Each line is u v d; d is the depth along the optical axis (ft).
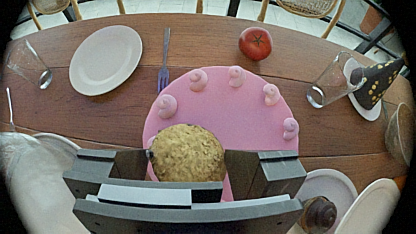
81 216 0.194
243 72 0.753
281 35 1.238
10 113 0.922
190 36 1.172
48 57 1.086
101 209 0.196
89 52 1.077
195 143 0.578
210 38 1.176
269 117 0.744
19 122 0.913
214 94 0.757
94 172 0.261
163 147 0.549
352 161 0.986
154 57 1.110
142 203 0.216
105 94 1.021
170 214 0.207
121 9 2.166
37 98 0.981
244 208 0.220
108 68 1.047
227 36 1.191
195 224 0.202
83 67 1.040
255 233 0.236
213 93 0.759
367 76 0.956
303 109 1.070
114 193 0.222
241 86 0.777
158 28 1.183
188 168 0.534
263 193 0.293
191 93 0.754
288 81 1.120
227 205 0.243
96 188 0.238
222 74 0.789
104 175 0.260
